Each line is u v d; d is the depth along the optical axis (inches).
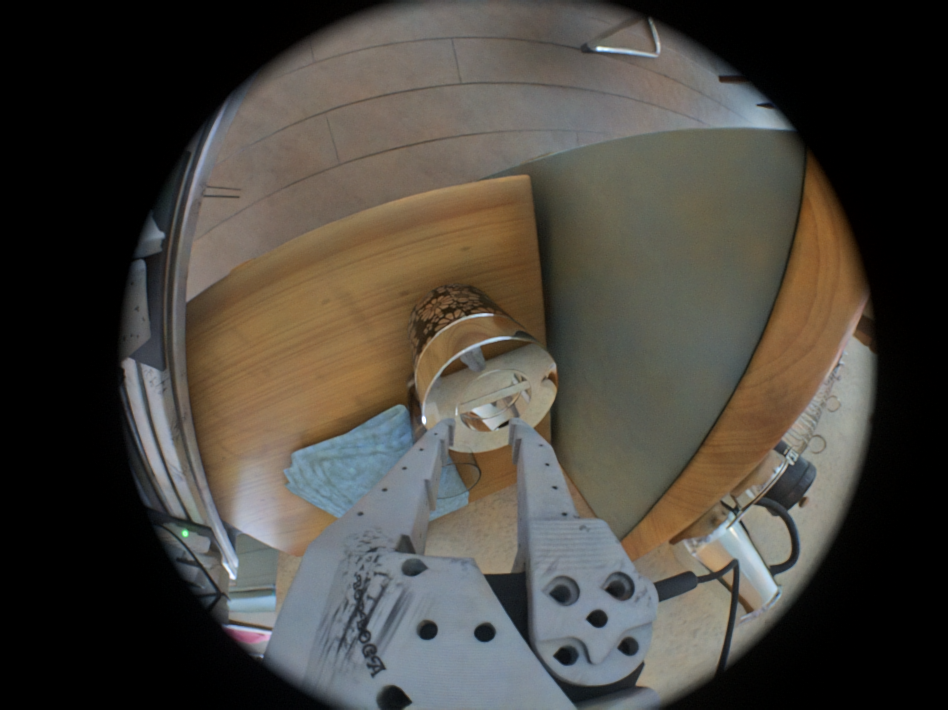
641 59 20.45
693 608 8.34
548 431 13.65
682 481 5.35
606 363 8.00
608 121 26.27
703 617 7.70
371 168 21.55
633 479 8.48
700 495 4.79
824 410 13.79
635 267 5.35
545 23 15.65
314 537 11.58
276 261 4.97
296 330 6.11
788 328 2.28
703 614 7.83
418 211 5.85
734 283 3.23
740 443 3.53
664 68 21.69
